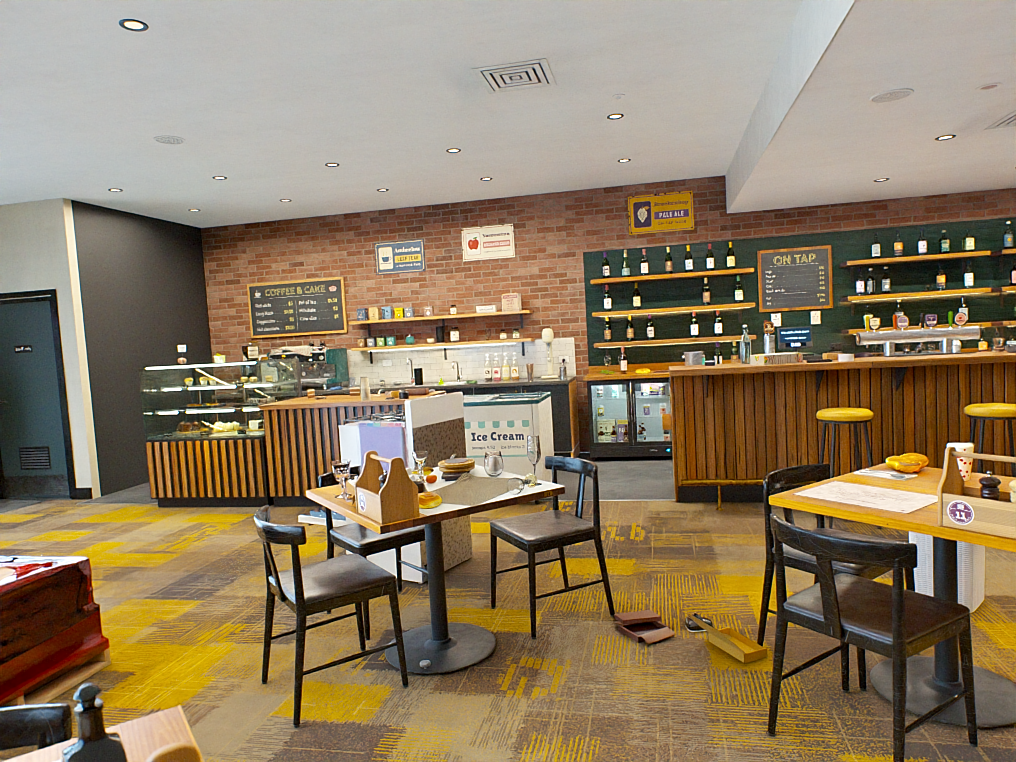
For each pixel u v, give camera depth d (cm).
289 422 601.8
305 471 600.5
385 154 589.0
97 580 438.7
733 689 264.1
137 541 526.5
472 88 445.4
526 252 798.9
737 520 490.5
